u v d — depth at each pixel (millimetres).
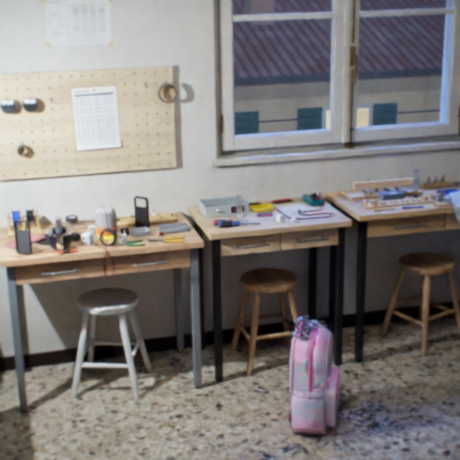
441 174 4750
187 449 3673
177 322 4518
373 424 3824
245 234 4027
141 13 4084
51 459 3616
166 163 4300
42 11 3966
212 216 4237
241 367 4405
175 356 4540
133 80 4139
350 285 4803
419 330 4807
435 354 4514
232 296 4634
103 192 4286
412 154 4669
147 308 4526
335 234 4184
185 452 3651
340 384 4212
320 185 4581
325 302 4793
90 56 4080
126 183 4303
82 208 4282
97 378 4313
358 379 4259
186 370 4382
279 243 4120
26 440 3763
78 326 4455
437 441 3703
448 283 4579
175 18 4132
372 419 3850
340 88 4482
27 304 4350
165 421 3900
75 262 3844
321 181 4575
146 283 4484
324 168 4558
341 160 4570
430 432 3774
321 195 4599
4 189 4155
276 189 4522
